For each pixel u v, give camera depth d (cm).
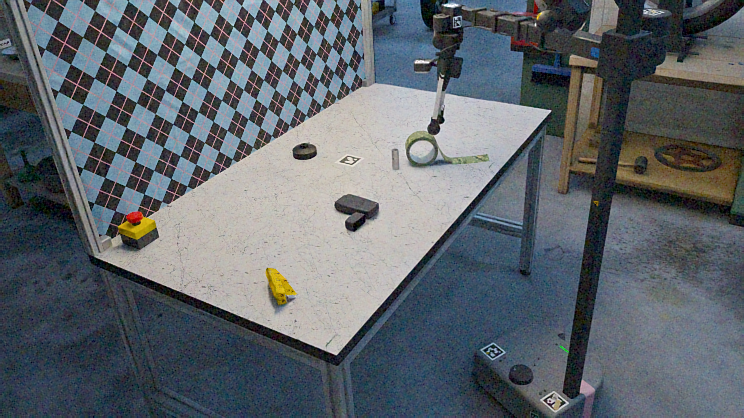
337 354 125.3
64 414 208.6
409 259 151.9
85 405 211.6
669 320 233.2
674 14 264.5
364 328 133.3
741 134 312.9
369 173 191.8
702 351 218.7
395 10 612.7
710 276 254.4
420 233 161.6
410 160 193.1
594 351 221.5
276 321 134.7
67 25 142.3
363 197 179.2
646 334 227.5
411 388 211.1
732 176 292.3
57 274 279.0
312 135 218.8
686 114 322.4
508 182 331.0
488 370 198.3
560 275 260.1
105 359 230.5
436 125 184.0
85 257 289.6
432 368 218.5
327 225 167.2
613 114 138.2
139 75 162.5
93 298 262.6
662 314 236.3
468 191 179.2
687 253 268.7
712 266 260.0
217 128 191.8
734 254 266.4
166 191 179.7
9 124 440.7
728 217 291.3
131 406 210.2
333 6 229.3
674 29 267.2
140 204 172.5
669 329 229.1
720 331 226.7
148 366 182.7
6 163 323.7
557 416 178.8
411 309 246.3
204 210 177.4
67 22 142.1
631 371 212.5
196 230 168.3
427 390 209.9
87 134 153.2
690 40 284.7
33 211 329.9
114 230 166.9
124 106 160.7
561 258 270.3
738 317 232.6
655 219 293.1
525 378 188.9
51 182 302.8
